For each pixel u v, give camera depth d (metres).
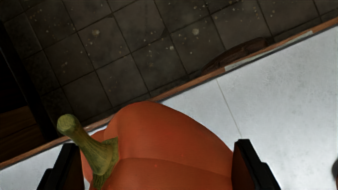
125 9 1.499
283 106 0.506
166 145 0.158
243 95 0.514
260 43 1.218
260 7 1.390
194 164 0.161
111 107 1.596
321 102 0.494
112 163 0.164
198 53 1.470
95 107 1.611
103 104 1.601
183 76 1.503
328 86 0.488
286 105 0.505
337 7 1.335
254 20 1.402
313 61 0.486
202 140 0.171
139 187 0.143
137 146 0.155
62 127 0.147
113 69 1.559
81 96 1.615
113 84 1.572
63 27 1.571
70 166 0.146
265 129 0.517
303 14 1.361
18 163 0.616
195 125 0.184
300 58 0.489
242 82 0.511
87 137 0.163
